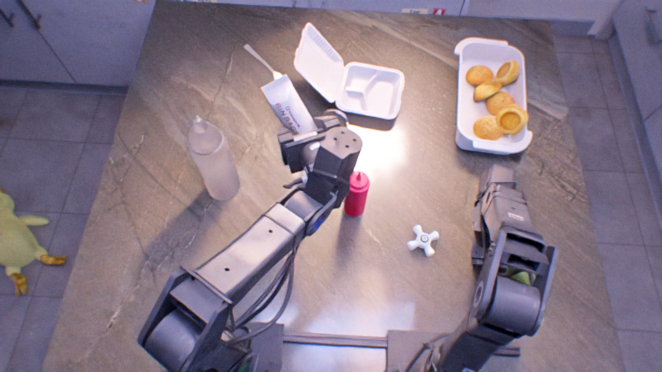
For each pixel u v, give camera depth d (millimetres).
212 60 1337
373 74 1301
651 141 1918
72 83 2117
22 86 2158
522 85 1227
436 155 1209
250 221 1117
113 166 1176
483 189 932
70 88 2151
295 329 1006
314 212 705
